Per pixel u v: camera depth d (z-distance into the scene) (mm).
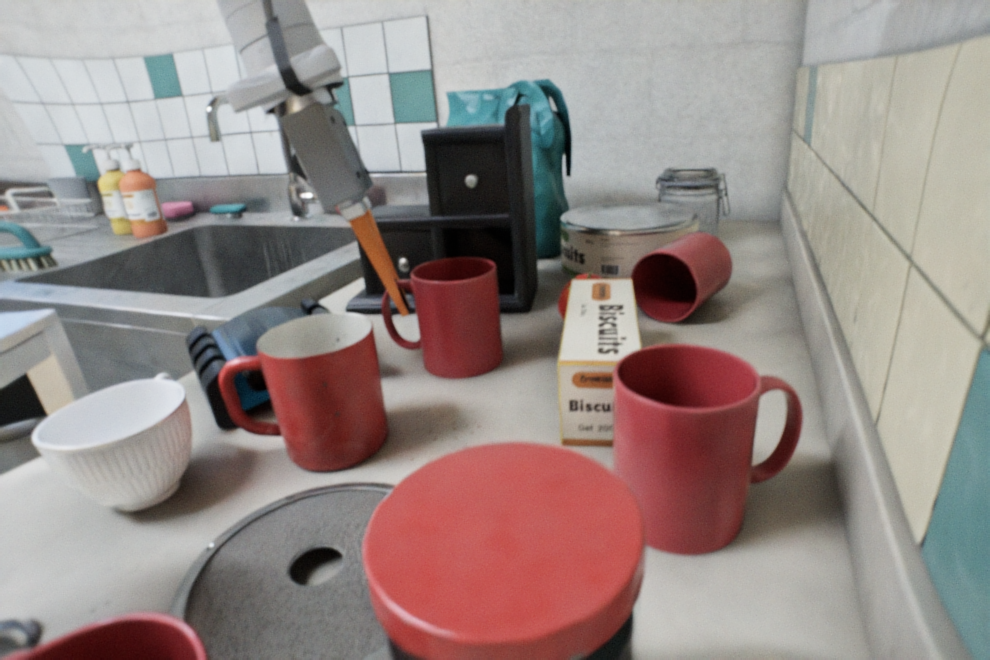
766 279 748
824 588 296
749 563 317
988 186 200
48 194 1656
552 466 196
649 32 988
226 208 1348
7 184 1691
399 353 602
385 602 148
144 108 1424
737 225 1018
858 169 416
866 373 351
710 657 265
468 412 484
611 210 853
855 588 294
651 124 1047
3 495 415
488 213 663
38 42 1460
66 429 386
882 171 346
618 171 1100
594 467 194
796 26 909
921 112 277
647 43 996
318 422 399
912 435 256
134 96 1419
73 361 768
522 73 1089
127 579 329
